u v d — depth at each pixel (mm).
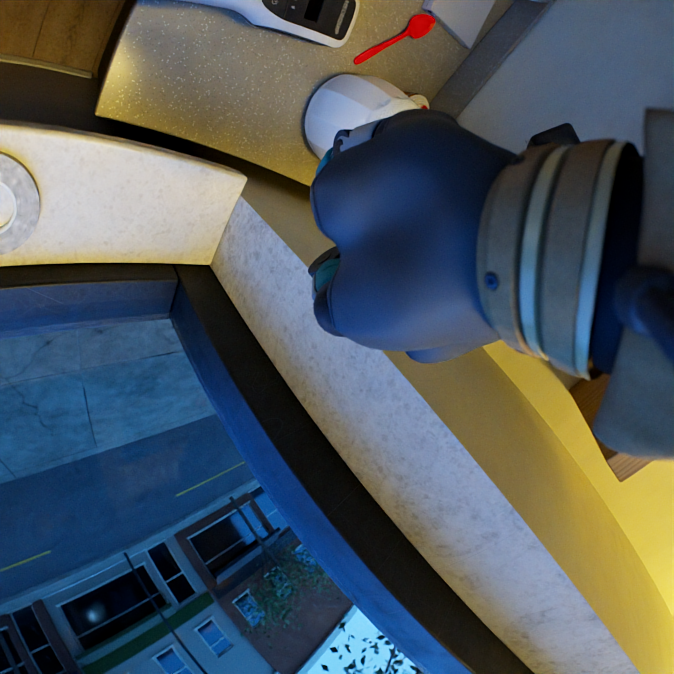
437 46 274
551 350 50
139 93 155
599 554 171
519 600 142
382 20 210
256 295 261
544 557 133
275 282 242
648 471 260
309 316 224
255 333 269
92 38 336
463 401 214
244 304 274
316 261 145
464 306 69
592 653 98
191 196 220
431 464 179
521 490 168
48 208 130
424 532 188
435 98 365
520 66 277
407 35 235
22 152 90
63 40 282
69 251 167
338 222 80
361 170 70
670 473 234
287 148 313
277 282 241
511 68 286
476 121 349
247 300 270
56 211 137
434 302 71
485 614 160
